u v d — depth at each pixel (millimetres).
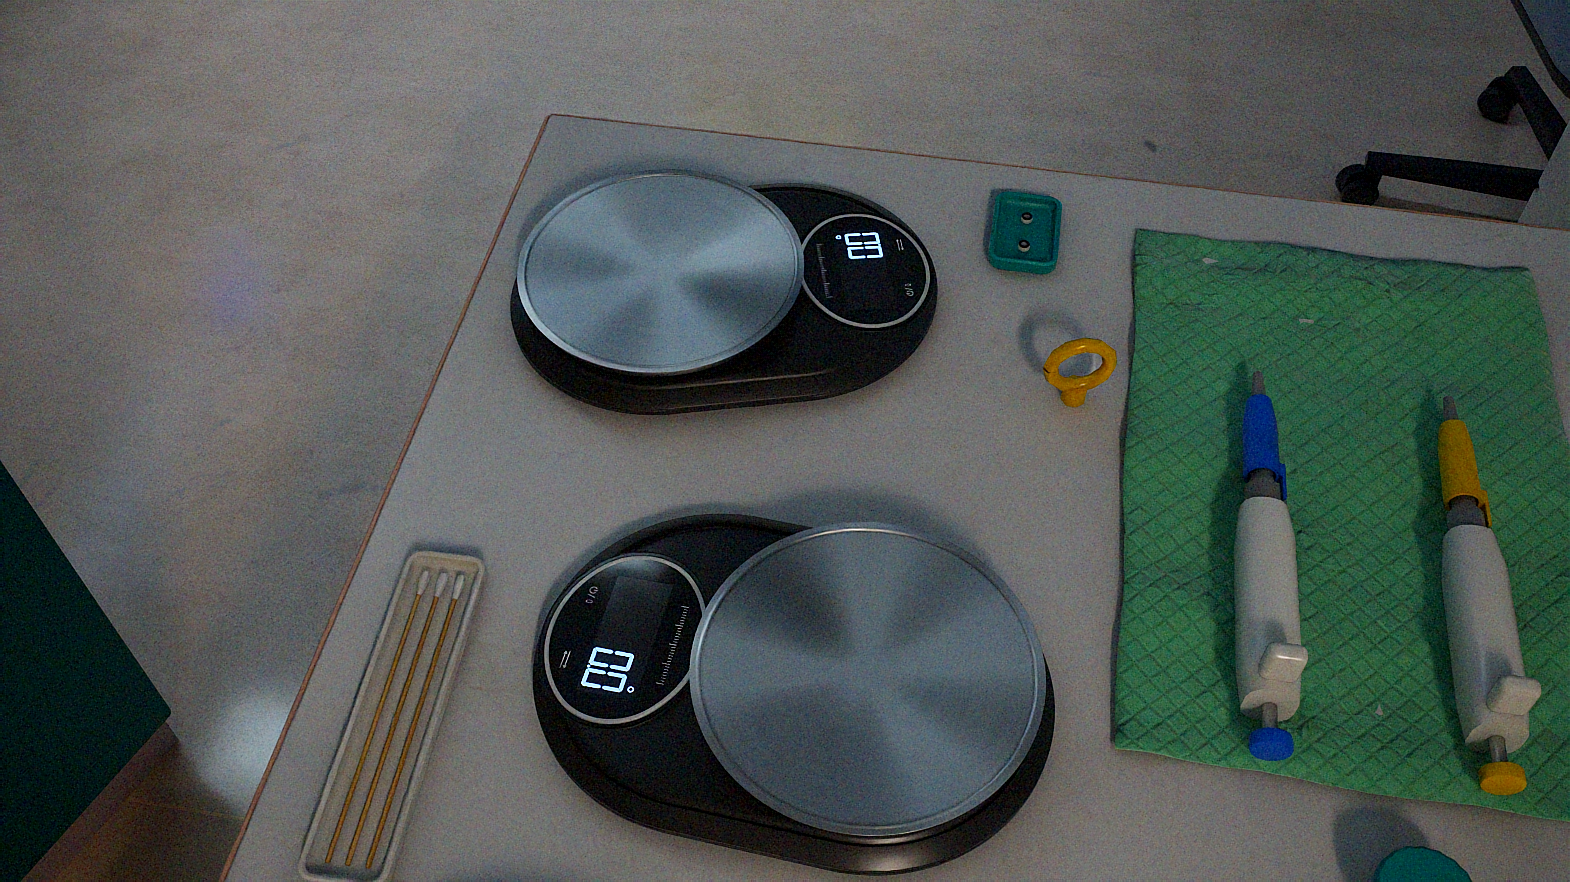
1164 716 672
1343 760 658
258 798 654
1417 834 642
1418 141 2125
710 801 636
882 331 808
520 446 778
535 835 642
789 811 614
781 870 632
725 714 643
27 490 1731
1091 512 751
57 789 1331
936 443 779
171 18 2312
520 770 662
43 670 1257
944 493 759
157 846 1455
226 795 1489
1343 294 842
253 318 1905
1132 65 2234
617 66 2233
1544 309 841
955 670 660
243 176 2078
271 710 1550
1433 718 674
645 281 815
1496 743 646
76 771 1346
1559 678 684
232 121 2153
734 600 680
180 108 2172
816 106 2173
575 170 915
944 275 857
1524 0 1632
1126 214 890
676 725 659
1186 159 2099
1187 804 651
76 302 1923
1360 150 2112
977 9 2323
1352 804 651
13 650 1216
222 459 1760
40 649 1244
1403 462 766
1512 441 773
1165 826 645
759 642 668
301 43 2270
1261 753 650
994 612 676
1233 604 713
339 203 2042
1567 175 1395
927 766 629
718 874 631
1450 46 2266
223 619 1620
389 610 703
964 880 630
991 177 911
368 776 656
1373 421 784
